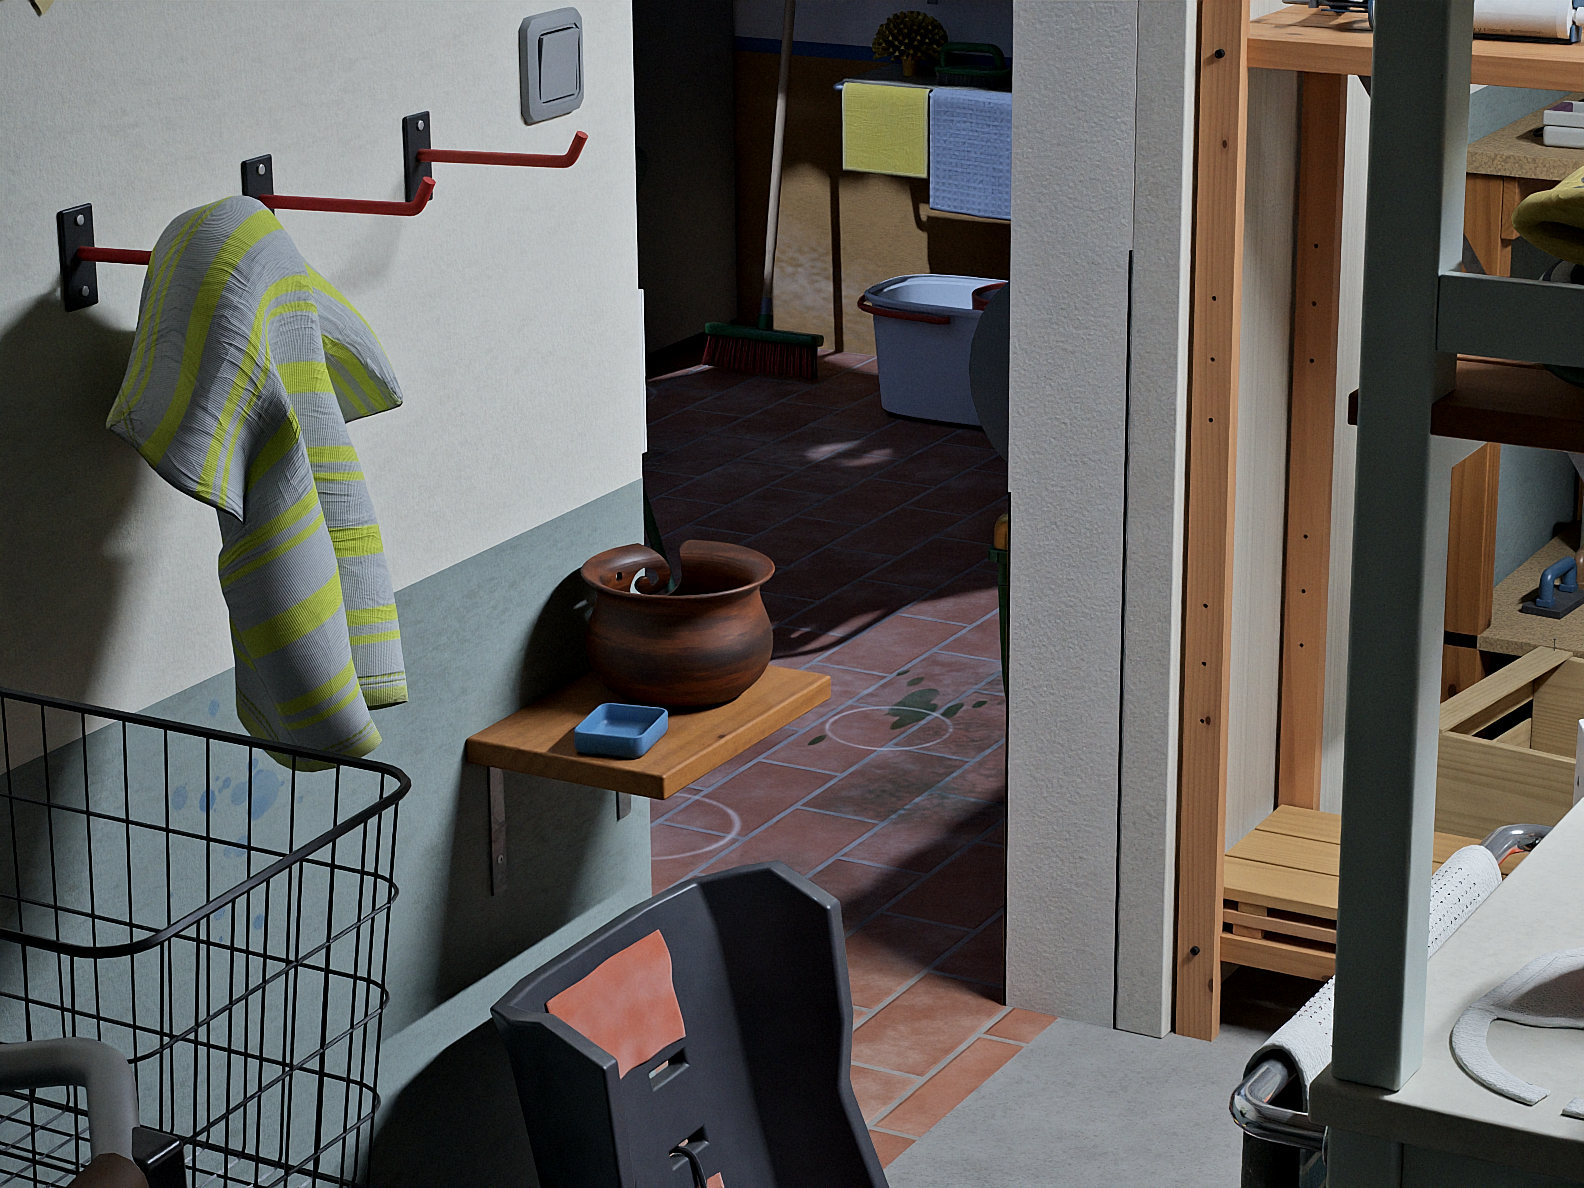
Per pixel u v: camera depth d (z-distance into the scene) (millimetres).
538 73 2857
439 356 2806
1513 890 2455
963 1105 4072
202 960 2643
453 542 2860
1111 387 4038
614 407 3050
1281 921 4170
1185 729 4134
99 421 2453
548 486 2974
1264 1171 2360
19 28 2326
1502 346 1994
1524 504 5436
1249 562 4270
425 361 2790
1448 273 2002
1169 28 3886
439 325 2800
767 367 7296
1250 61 3893
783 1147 3141
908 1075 4149
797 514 6365
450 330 2814
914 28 7052
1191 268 3982
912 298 7103
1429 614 2073
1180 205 3936
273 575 2271
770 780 5082
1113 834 4194
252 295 2275
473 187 2814
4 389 2362
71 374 2420
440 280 2792
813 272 7508
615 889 3166
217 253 2294
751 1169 3132
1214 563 4058
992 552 4383
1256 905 4182
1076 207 3999
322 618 2284
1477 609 5093
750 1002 3116
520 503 2940
